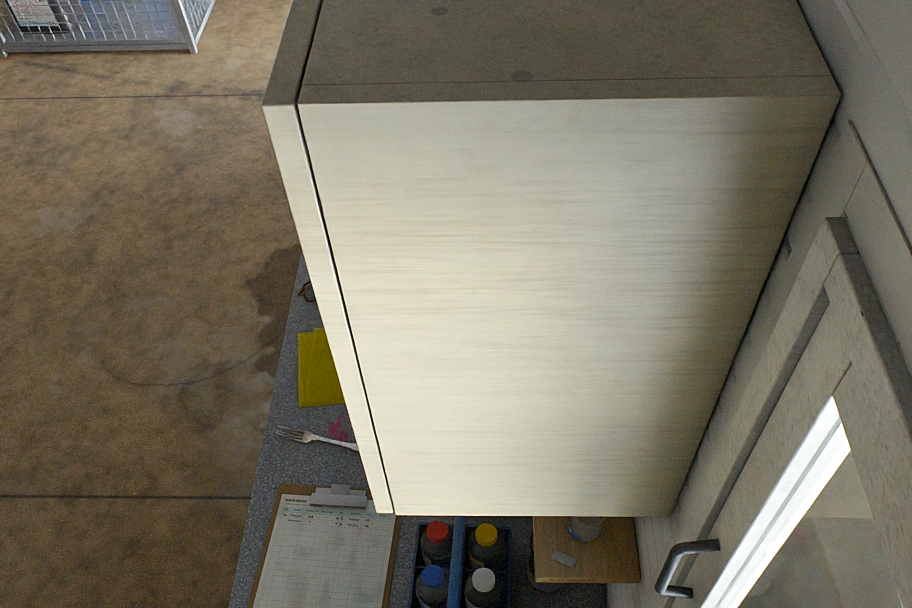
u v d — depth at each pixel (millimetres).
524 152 467
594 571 1045
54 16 3977
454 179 485
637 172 477
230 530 2422
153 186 3459
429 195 496
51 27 4143
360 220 515
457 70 459
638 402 680
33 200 3429
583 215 507
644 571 1021
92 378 2809
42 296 3068
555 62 460
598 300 573
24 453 2623
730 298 568
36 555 2394
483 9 500
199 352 2866
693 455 751
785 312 487
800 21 478
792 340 476
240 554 1448
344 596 1388
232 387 2762
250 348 2869
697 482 743
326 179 488
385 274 556
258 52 4104
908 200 367
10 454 2622
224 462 2574
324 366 1704
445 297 575
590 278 555
